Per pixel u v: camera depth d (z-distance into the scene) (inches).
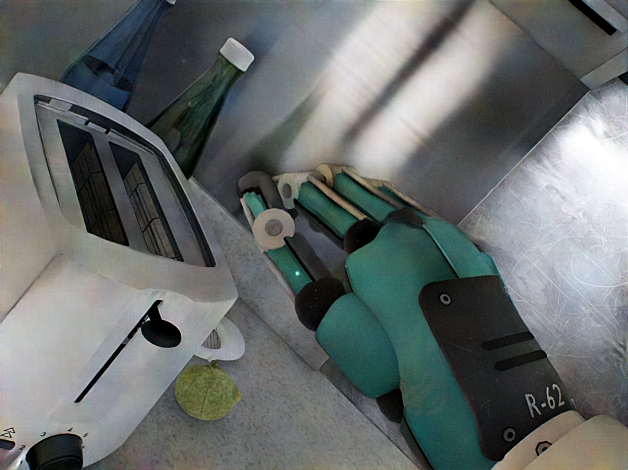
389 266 5.15
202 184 30.91
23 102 15.15
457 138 26.90
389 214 5.86
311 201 5.96
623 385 30.83
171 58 30.27
